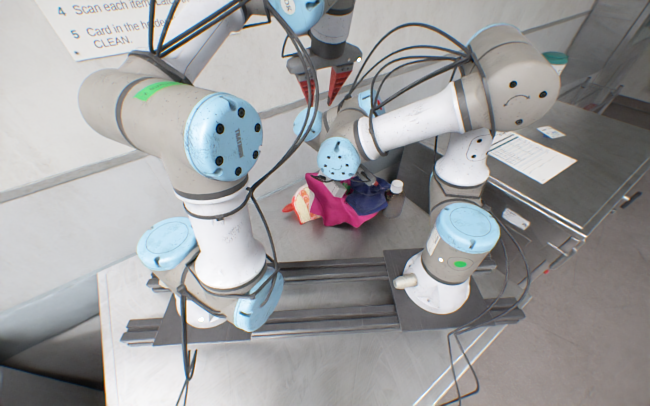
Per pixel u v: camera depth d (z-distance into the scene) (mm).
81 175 546
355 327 496
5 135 450
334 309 517
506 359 1351
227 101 202
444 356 491
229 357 496
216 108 195
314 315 509
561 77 1835
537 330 1447
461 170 437
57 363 799
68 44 429
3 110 432
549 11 1261
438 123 306
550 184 821
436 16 860
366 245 671
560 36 1494
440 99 300
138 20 459
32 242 568
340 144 347
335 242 679
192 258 364
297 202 722
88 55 449
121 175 592
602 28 1529
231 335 481
